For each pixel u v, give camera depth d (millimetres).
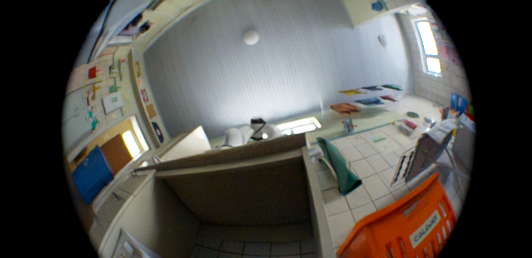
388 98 1389
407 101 1468
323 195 746
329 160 915
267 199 526
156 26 1209
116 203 275
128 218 249
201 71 2021
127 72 1392
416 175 427
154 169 527
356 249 181
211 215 659
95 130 708
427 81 1048
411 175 427
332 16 1396
